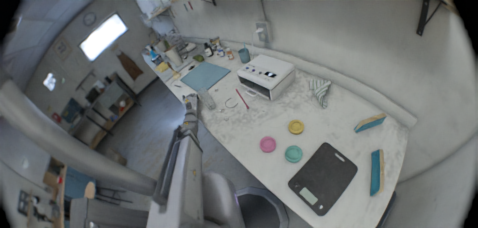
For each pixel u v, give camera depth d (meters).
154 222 0.208
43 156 0.974
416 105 0.267
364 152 0.387
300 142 0.498
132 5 1.881
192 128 0.561
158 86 3.120
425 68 0.167
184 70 1.116
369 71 0.406
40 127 0.074
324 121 0.511
